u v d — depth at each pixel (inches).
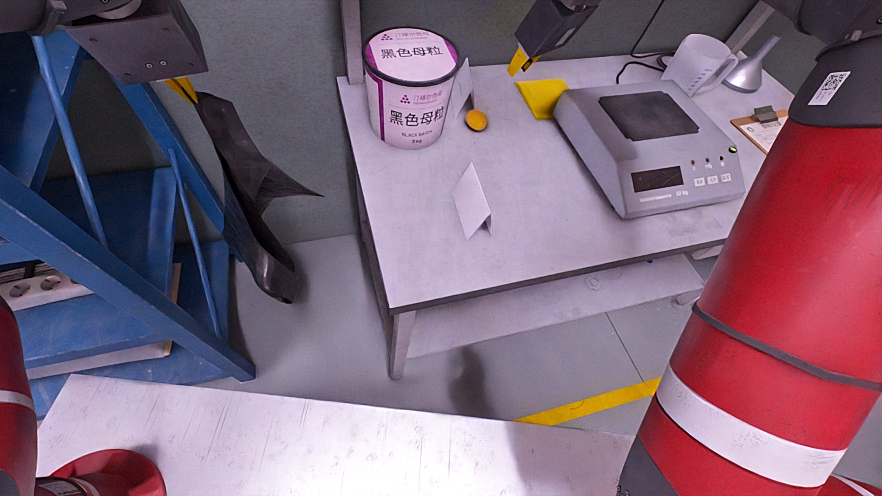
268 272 29.19
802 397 8.94
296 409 24.77
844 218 8.33
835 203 8.47
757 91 44.86
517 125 37.56
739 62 44.13
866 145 8.18
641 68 45.34
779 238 9.28
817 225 8.68
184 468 22.52
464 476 23.59
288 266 32.03
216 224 51.52
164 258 36.96
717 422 10.08
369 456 23.71
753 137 39.68
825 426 8.94
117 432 23.20
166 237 38.22
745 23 46.48
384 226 29.49
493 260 28.70
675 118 34.00
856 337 8.36
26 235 19.43
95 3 8.29
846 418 8.87
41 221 19.37
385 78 28.03
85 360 43.74
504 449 24.61
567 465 24.45
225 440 23.48
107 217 38.85
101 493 19.20
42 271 34.81
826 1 14.10
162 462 22.58
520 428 25.39
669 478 11.12
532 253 29.38
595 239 30.69
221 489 22.14
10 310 15.41
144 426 23.50
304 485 22.60
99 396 24.16
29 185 21.65
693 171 31.94
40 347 31.60
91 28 13.83
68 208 39.01
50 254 21.04
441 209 30.92
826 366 8.66
